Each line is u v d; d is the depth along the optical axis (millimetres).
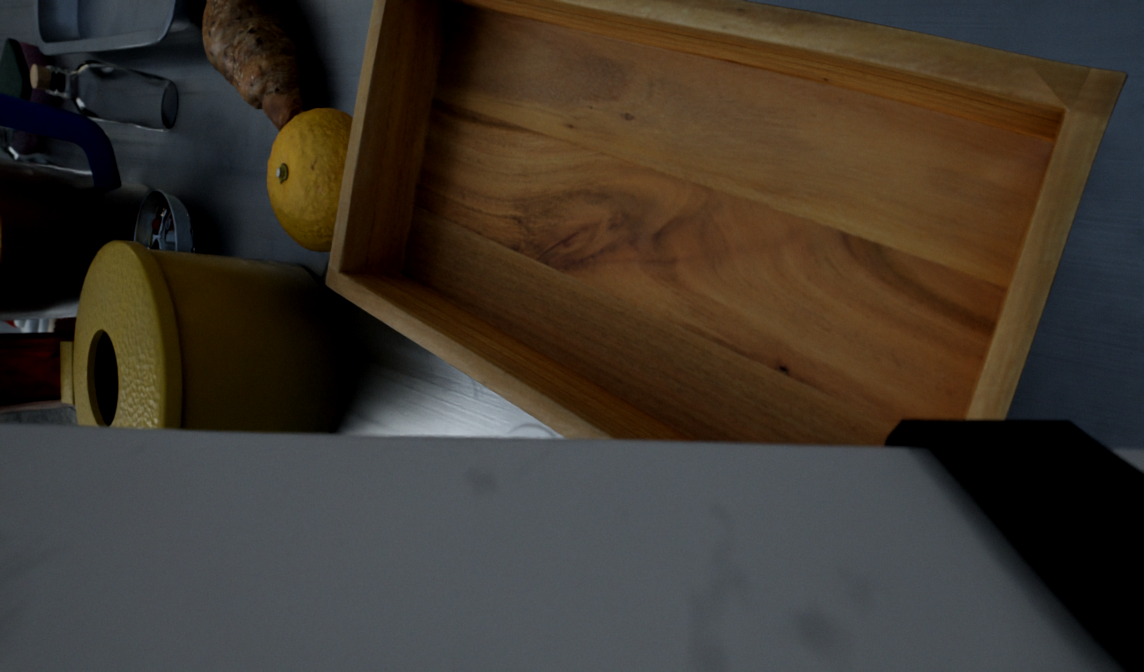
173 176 556
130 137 607
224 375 360
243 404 371
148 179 585
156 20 574
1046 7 214
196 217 534
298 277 429
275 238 469
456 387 371
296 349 400
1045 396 217
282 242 464
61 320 635
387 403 404
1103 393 207
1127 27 203
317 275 442
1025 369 220
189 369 344
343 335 427
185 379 341
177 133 552
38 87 476
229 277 386
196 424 349
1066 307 213
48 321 630
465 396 367
